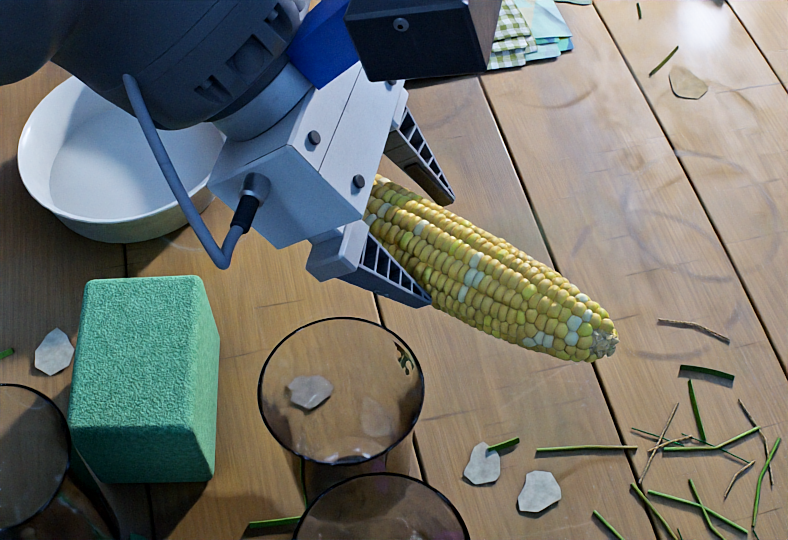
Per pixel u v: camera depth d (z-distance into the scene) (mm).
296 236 419
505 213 709
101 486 587
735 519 569
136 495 583
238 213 379
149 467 564
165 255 691
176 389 540
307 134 386
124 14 331
